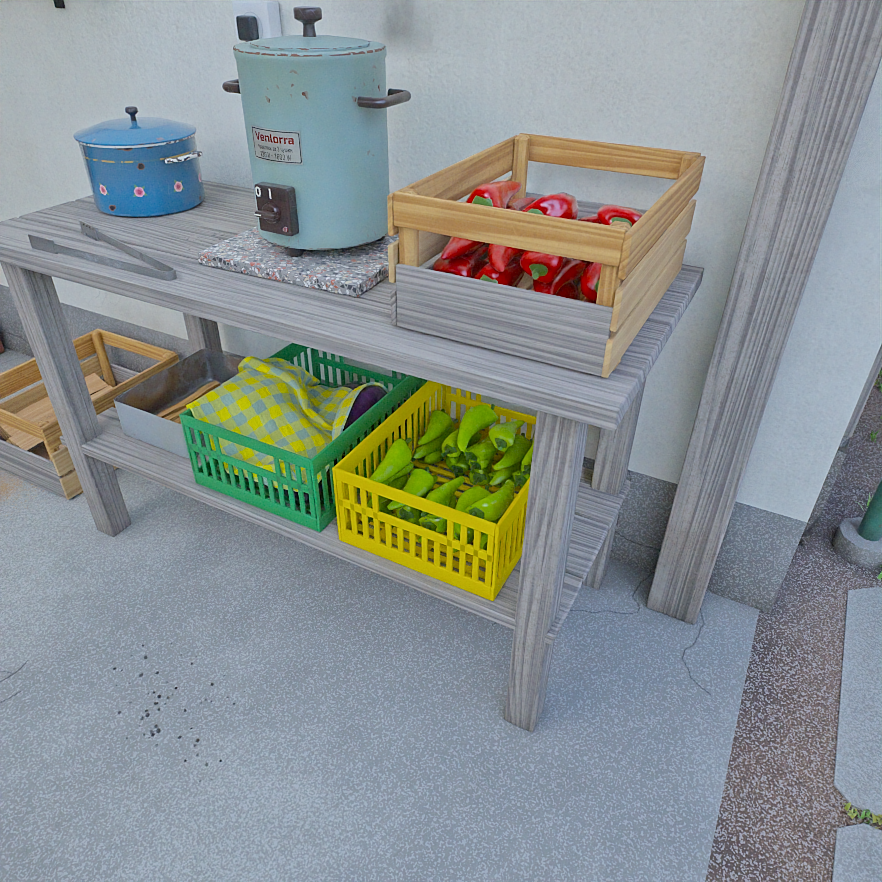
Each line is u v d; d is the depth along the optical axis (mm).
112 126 1291
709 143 1065
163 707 1256
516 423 1339
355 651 1359
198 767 1164
